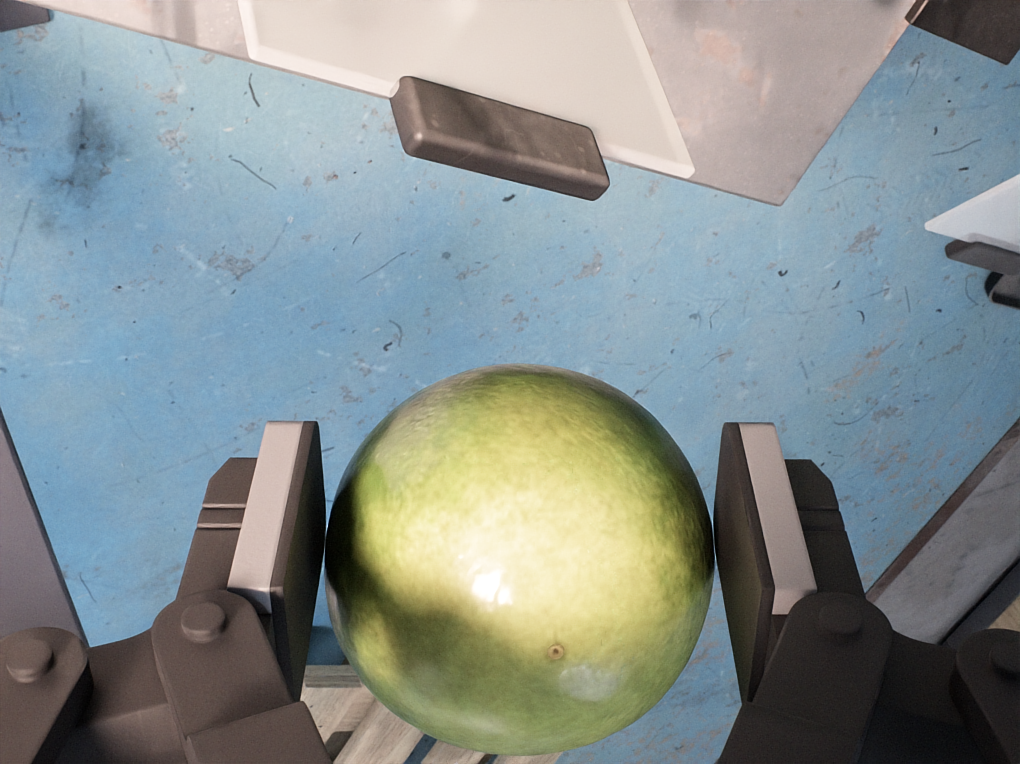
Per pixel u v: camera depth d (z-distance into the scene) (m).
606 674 0.191
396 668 0.194
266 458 0.194
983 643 0.164
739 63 0.645
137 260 1.700
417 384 2.037
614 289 2.065
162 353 1.813
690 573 0.198
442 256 1.889
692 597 0.199
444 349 2.010
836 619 0.165
